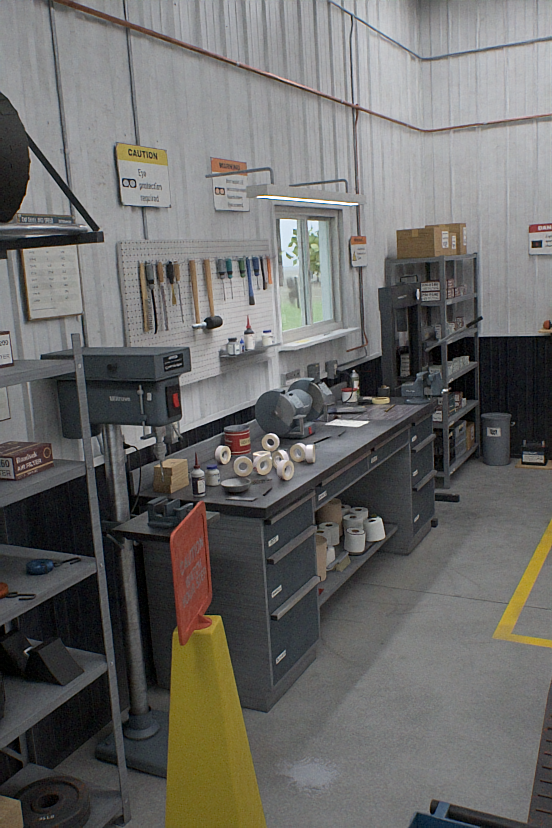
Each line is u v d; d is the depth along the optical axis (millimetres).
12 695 2417
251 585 3224
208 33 3857
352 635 3951
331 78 5149
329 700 3385
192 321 3747
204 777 1807
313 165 4962
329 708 3325
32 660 2490
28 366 2342
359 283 5709
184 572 1733
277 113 4517
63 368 2369
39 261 2879
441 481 6482
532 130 6480
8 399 2801
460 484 6367
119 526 2865
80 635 3178
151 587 3471
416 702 3330
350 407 4906
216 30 3922
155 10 3480
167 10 3558
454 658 3668
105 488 3283
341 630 4011
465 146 6743
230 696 1848
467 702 3306
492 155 6658
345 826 2632
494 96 6563
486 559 4806
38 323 2918
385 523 4969
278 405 4130
